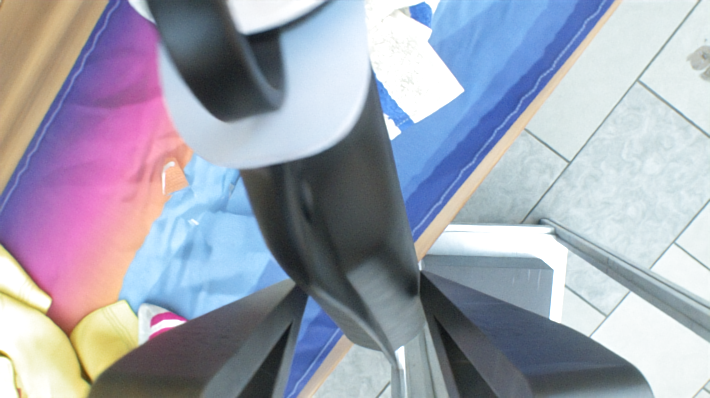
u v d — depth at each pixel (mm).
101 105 342
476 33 313
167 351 80
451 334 109
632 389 66
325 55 53
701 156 1254
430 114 324
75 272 365
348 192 71
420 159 329
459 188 331
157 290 362
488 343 84
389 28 285
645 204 1287
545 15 307
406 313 146
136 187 350
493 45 313
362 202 73
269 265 351
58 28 337
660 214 1287
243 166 51
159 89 337
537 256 1185
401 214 88
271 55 52
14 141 354
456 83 293
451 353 115
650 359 1354
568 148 1281
